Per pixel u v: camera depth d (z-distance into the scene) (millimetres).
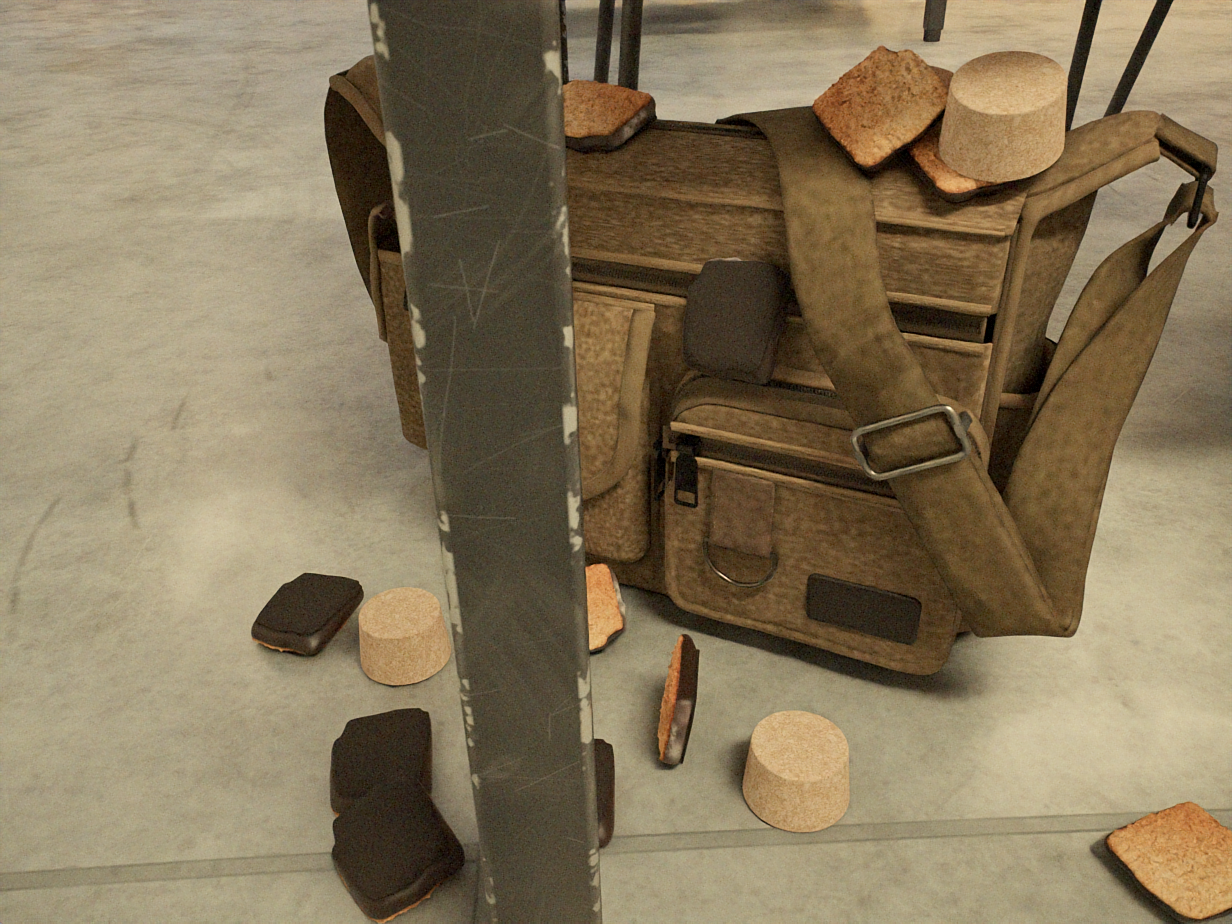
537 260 257
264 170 1435
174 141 1570
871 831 494
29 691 588
